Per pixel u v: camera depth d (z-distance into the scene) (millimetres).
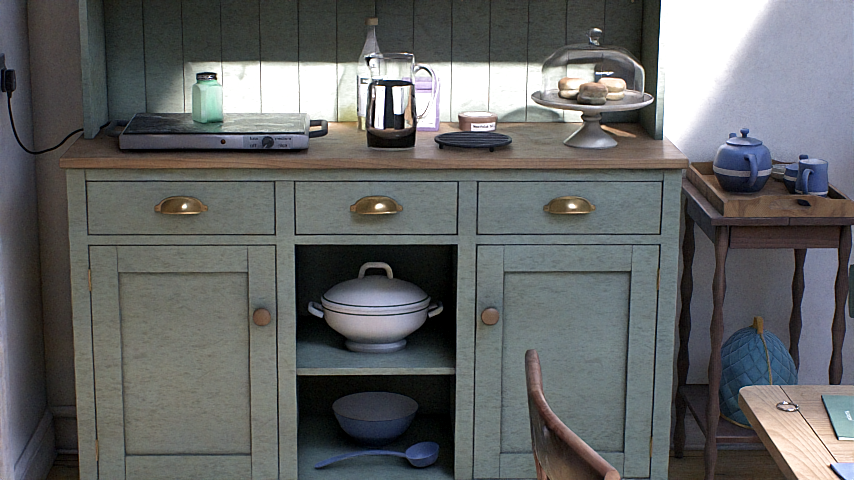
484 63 4034
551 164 3634
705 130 4134
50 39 4015
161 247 3663
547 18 4013
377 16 3996
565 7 4008
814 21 4077
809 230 3740
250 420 3778
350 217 3662
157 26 3981
